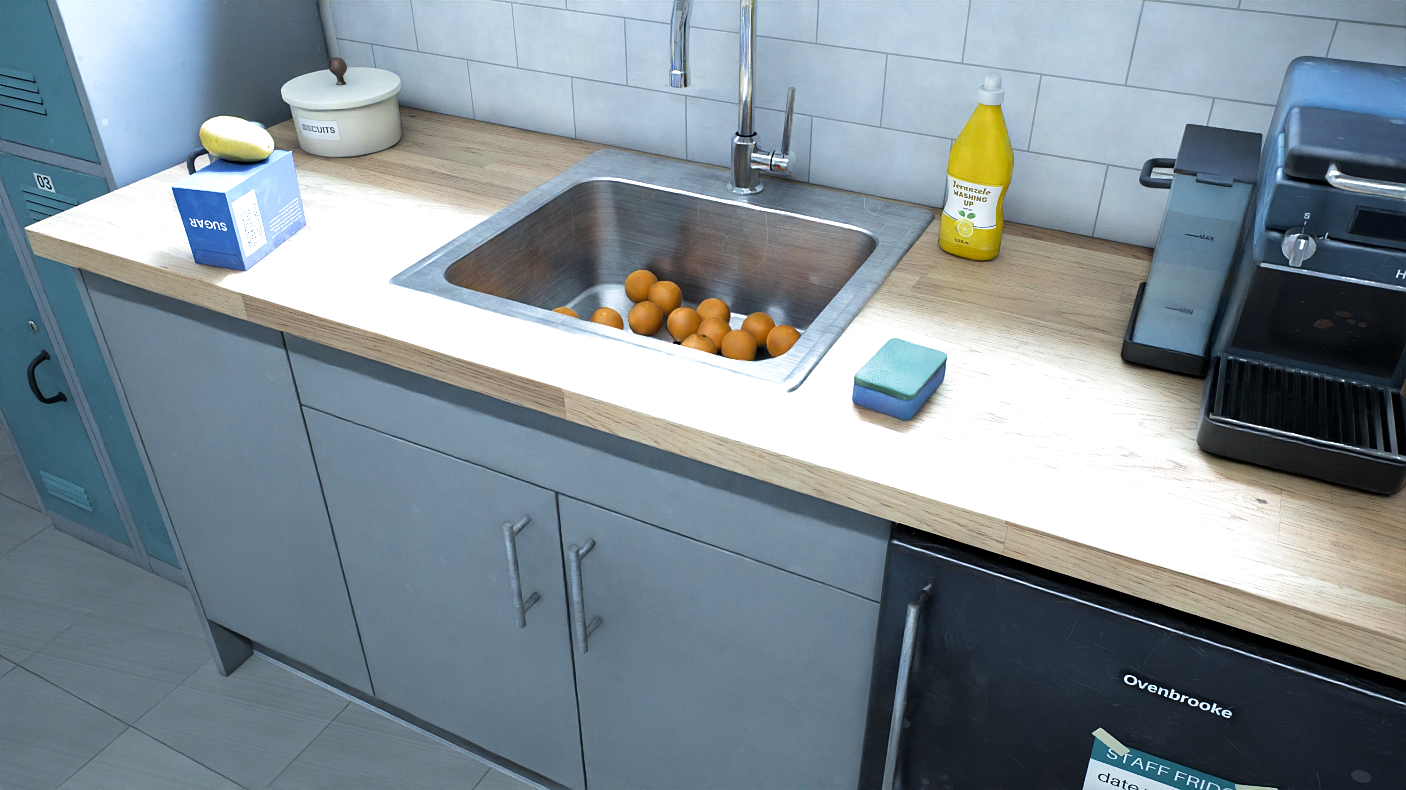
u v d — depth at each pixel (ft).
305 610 5.529
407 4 5.650
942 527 3.154
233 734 6.066
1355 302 3.258
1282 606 2.766
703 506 3.771
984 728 3.488
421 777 5.824
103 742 6.023
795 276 4.900
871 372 3.492
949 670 3.431
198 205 4.211
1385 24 3.723
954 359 3.756
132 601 6.950
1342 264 2.863
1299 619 2.762
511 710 5.073
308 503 4.990
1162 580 2.895
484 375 3.763
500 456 4.157
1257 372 3.401
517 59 5.499
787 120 4.711
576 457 3.954
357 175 5.181
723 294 5.127
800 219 4.761
